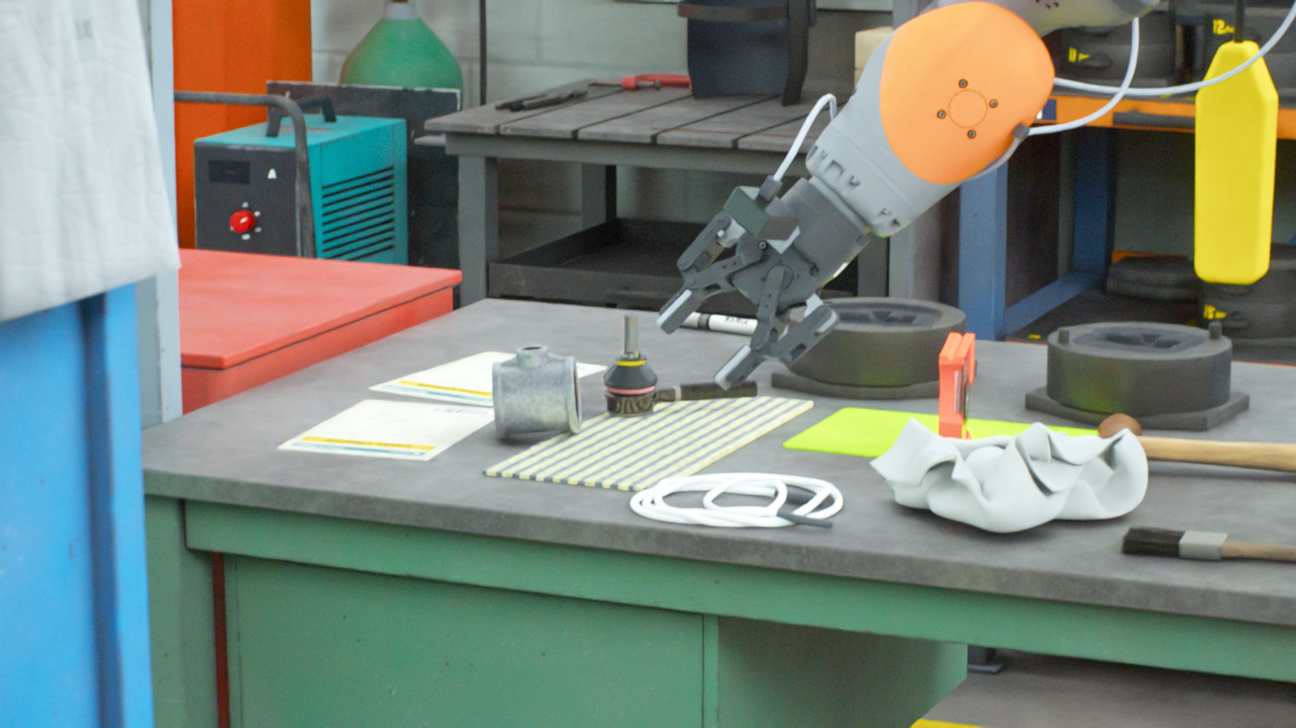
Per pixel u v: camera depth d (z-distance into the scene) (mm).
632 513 2747
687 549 2694
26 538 1335
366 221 5661
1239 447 2866
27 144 1241
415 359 3368
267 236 5476
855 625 2690
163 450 2968
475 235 5480
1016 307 5329
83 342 1363
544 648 2872
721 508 2734
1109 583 2550
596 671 2856
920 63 2519
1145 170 5656
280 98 5280
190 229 5943
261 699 3006
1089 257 5644
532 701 2888
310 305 3473
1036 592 2576
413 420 3083
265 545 2910
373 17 6211
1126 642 2597
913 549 2633
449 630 2908
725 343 3451
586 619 2849
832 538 2668
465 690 2914
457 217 5791
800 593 2705
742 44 5754
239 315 3418
